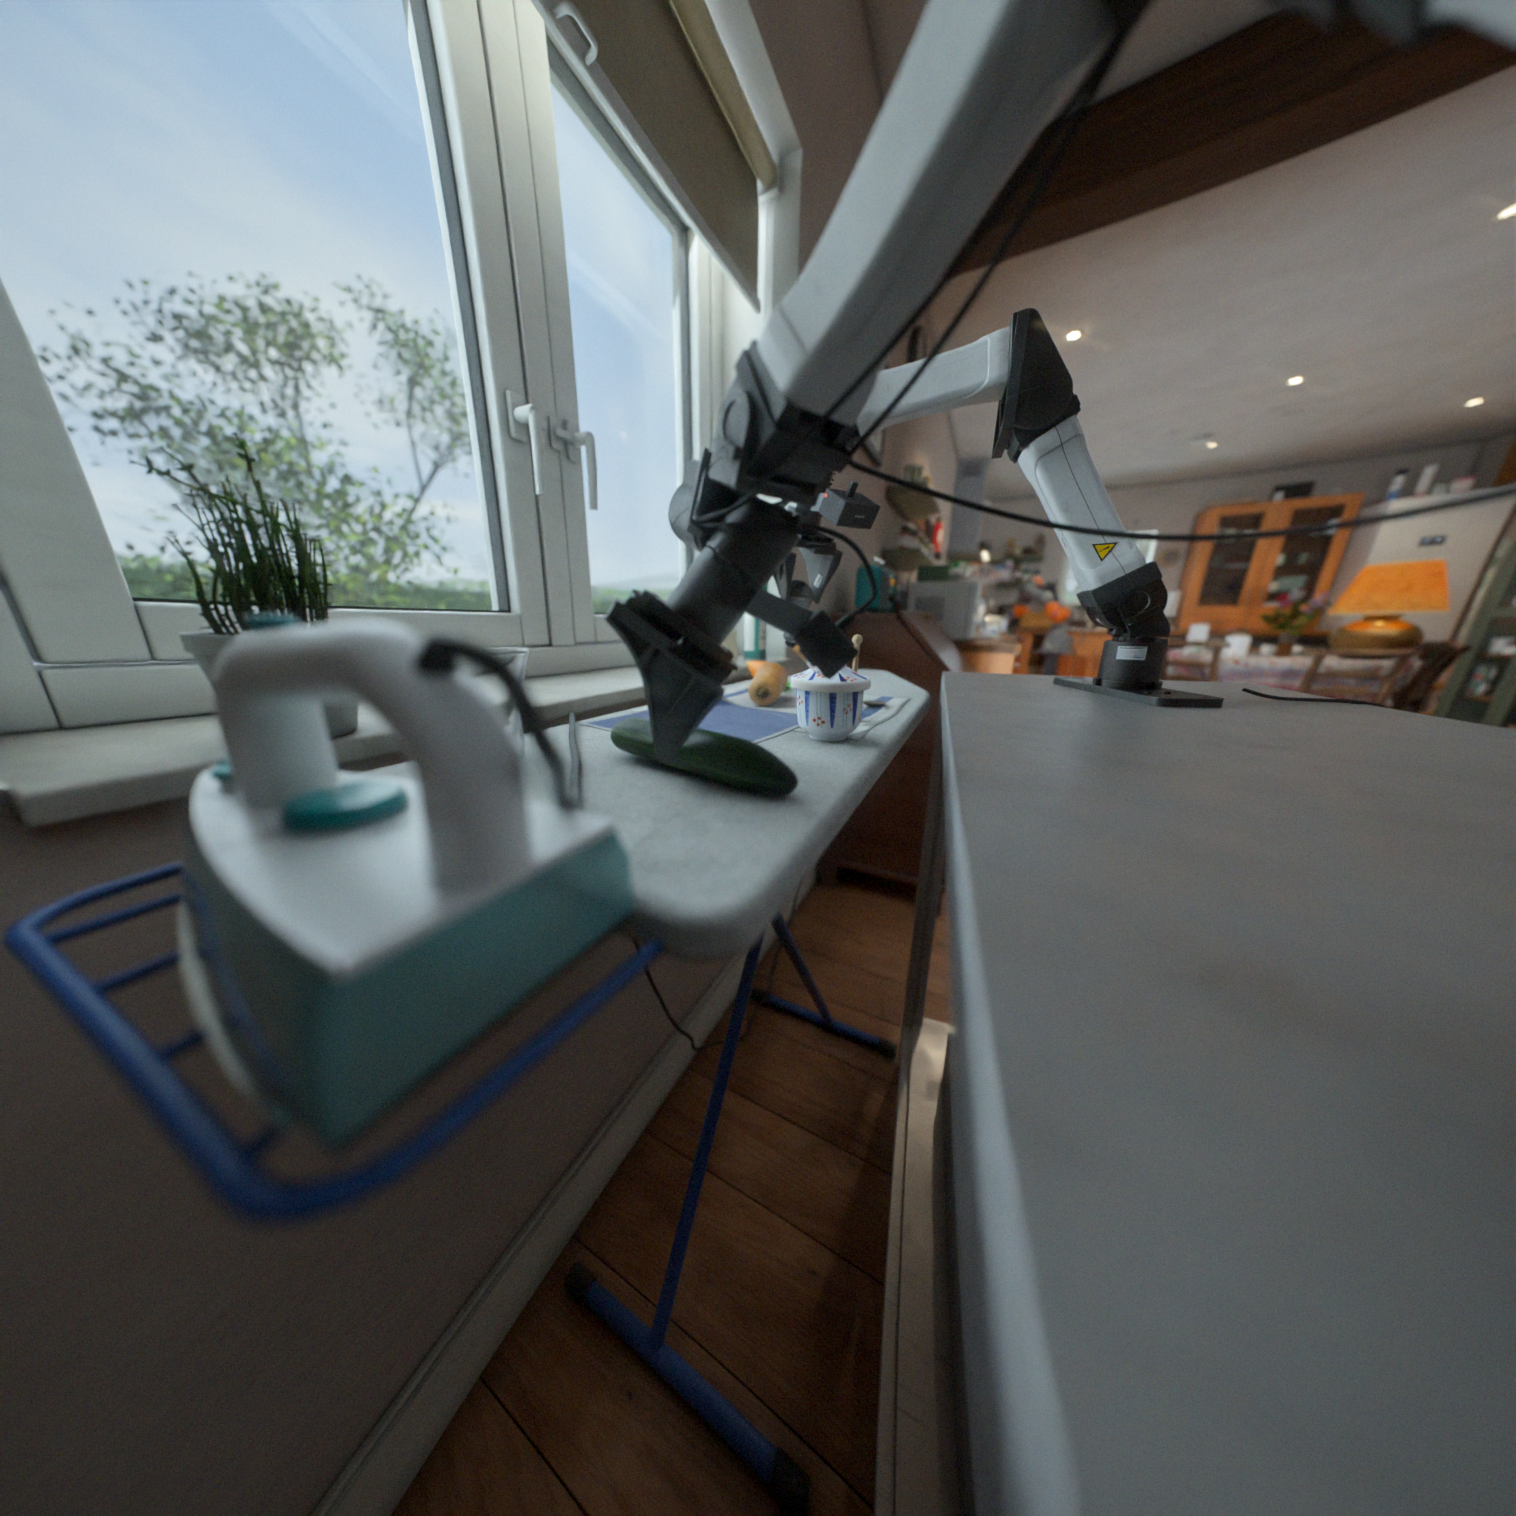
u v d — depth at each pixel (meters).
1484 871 0.185
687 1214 0.699
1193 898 0.162
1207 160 1.457
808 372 0.275
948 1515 0.489
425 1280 0.579
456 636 0.143
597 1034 0.801
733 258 1.027
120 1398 0.382
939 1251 0.662
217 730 0.434
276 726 0.207
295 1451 0.490
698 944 0.212
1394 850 0.199
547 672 0.858
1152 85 1.437
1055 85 0.205
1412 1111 0.095
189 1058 0.375
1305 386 3.236
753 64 0.916
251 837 0.181
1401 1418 0.061
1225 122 1.392
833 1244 0.781
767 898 0.234
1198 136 1.416
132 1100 0.355
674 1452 0.603
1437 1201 0.082
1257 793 0.262
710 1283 0.736
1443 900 0.165
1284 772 0.299
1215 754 0.337
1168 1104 0.093
